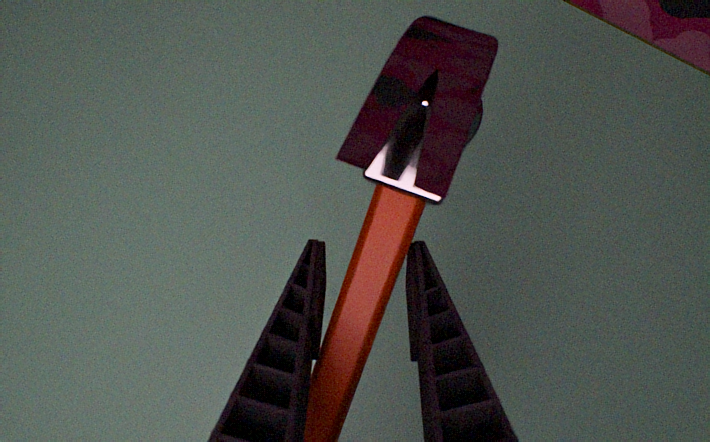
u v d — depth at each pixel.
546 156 0.435
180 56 0.471
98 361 0.425
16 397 0.423
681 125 0.434
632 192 0.426
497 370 0.406
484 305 0.416
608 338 0.406
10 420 0.420
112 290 0.435
